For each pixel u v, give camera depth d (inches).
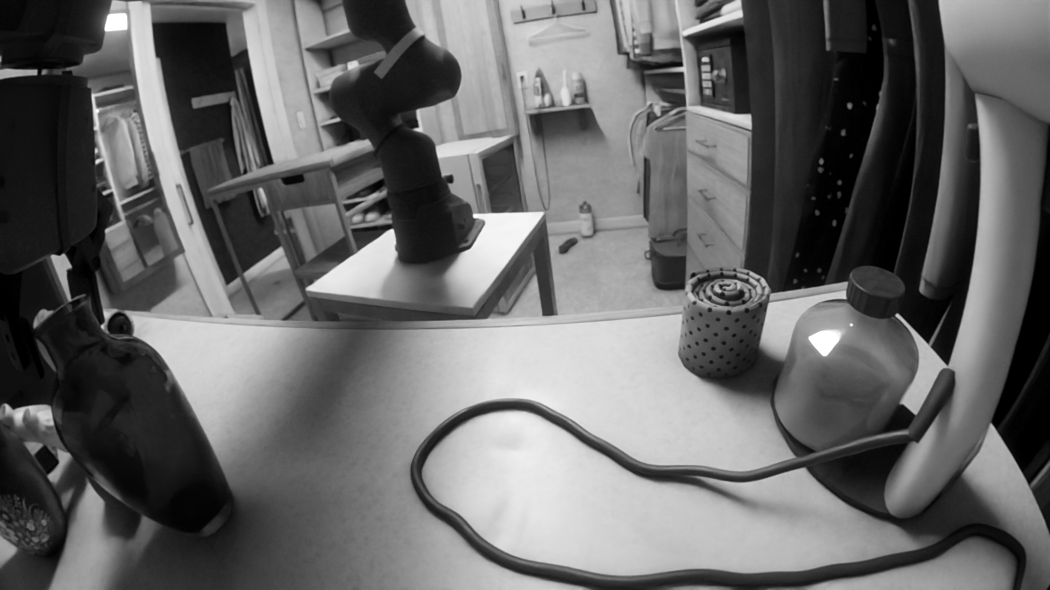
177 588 4.04
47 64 3.59
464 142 81.84
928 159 9.71
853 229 17.40
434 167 27.07
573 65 92.95
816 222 21.45
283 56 80.57
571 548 5.91
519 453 8.45
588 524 6.36
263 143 165.30
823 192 20.57
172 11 71.39
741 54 38.20
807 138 22.87
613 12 81.54
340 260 69.46
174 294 50.19
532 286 86.70
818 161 19.98
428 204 26.98
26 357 3.33
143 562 4.28
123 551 4.27
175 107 85.79
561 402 9.84
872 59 16.08
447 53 23.90
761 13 23.36
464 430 9.39
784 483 5.80
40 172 3.65
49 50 2.88
